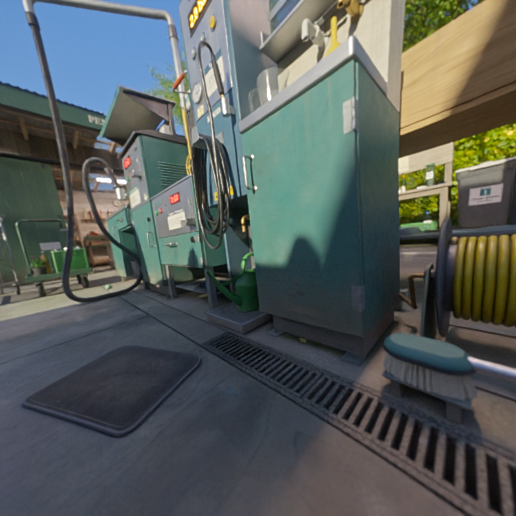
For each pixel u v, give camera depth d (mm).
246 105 902
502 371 424
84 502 399
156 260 1782
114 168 4720
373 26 716
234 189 985
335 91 567
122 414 568
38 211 3939
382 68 713
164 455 455
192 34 997
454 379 458
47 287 3280
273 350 807
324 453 422
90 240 6867
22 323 1541
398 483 370
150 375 721
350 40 521
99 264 7035
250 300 1115
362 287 613
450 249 648
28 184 3857
